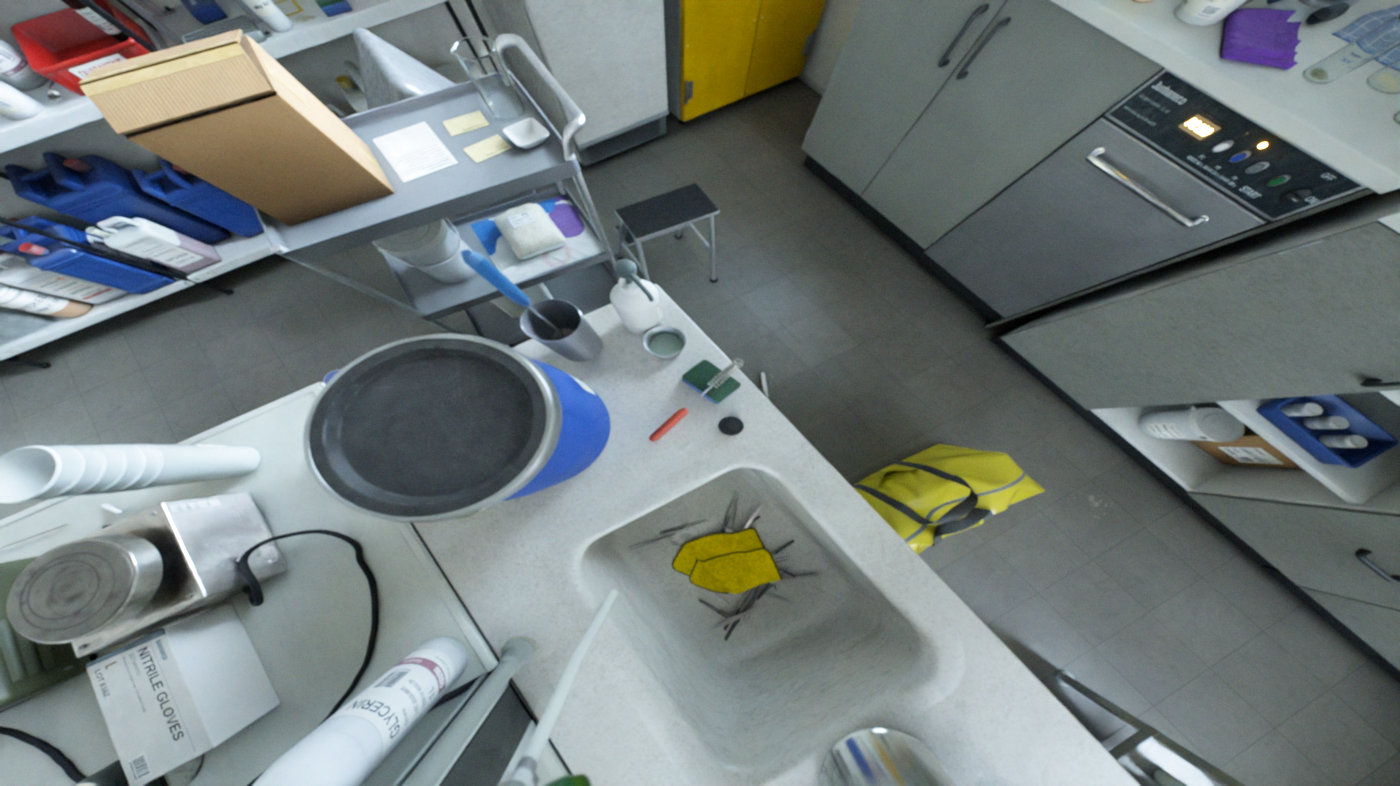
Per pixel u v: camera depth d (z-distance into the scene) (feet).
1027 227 3.657
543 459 0.889
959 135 3.597
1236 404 3.263
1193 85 2.363
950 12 3.041
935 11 3.110
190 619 1.425
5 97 2.891
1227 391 3.137
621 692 1.455
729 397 1.758
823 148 4.944
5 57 2.931
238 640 1.492
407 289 3.396
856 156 4.638
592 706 1.445
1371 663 3.889
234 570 1.406
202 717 1.280
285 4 3.341
